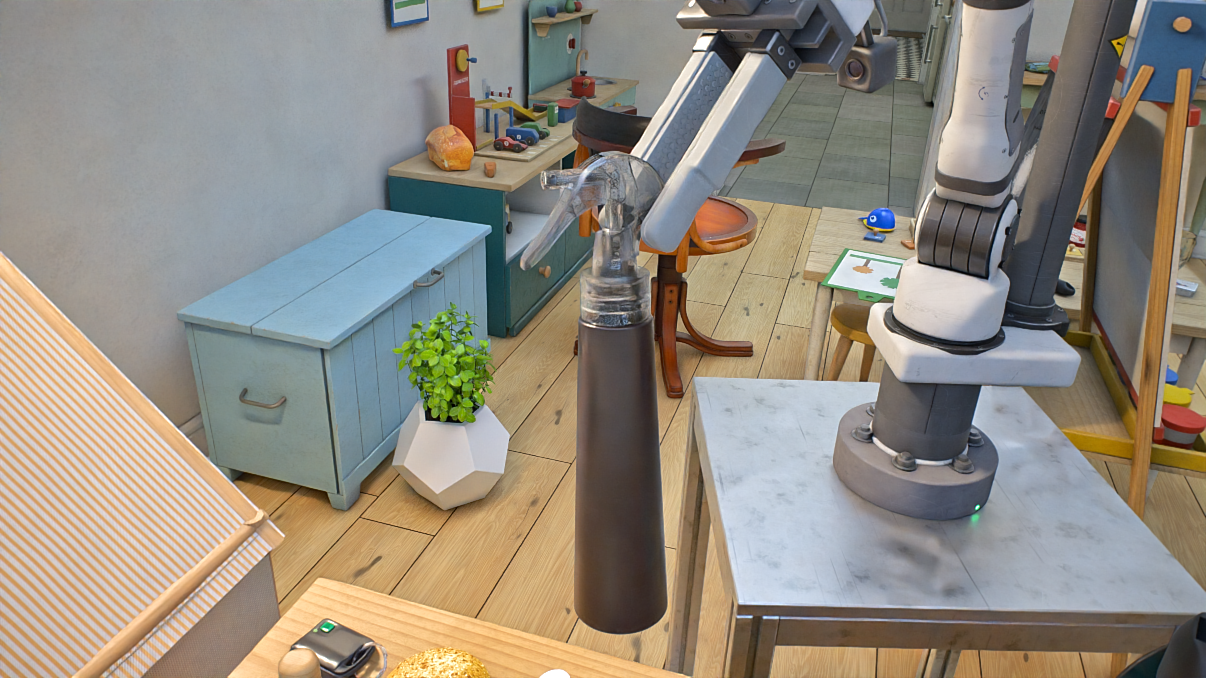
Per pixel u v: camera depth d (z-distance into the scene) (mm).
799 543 848
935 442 890
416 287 2059
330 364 1789
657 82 4240
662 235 376
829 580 801
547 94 3687
